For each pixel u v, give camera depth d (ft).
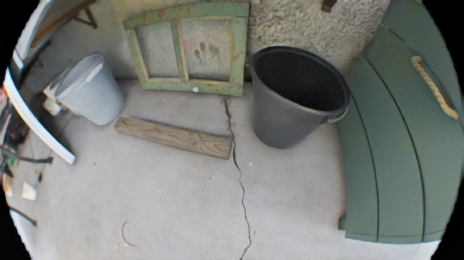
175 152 1.414
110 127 1.598
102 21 1.066
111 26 1.176
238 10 0.972
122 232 0.970
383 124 0.677
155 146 1.449
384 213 0.504
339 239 0.916
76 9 0.531
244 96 1.786
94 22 1.021
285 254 0.917
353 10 0.681
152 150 1.425
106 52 1.599
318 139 1.463
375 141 0.751
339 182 1.206
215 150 1.299
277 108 0.844
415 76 0.340
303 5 0.857
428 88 0.251
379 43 0.609
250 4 0.981
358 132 0.972
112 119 1.650
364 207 0.712
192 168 1.330
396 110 0.548
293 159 1.356
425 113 0.299
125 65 1.887
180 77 1.680
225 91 1.729
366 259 0.719
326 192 1.169
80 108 1.146
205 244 0.986
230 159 1.373
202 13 1.029
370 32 0.772
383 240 0.412
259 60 1.049
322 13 0.860
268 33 1.231
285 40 1.248
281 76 1.331
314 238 0.962
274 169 1.312
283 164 1.333
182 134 1.388
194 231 1.041
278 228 1.042
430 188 0.208
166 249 0.940
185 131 1.405
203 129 1.547
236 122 1.585
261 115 1.081
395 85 0.536
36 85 2.567
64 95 0.846
